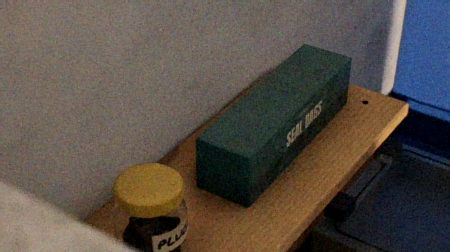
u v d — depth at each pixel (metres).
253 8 1.014
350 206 1.329
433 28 1.506
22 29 0.676
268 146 0.850
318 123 0.966
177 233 0.723
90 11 0.744
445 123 1.593
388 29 1.493
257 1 1.017
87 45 0.757
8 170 0.721
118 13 0.781
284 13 1.095
